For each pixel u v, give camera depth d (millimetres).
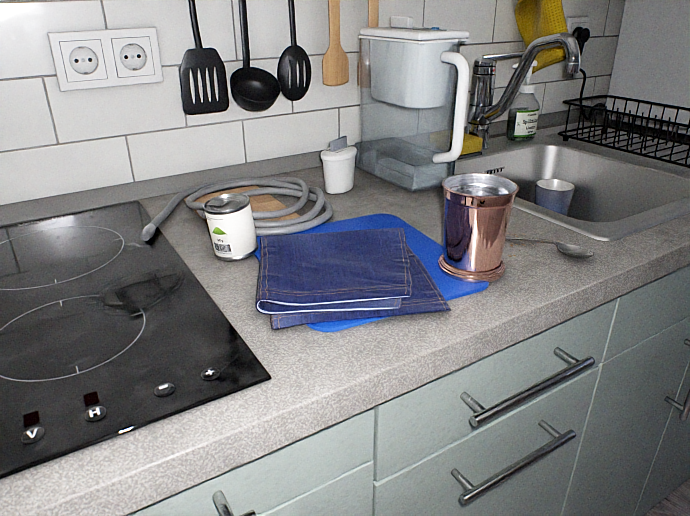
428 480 639
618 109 1190
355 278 597
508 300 577
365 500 586
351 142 1079
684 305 848
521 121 1156
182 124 890
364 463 563
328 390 449
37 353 490
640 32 1223
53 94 775
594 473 920
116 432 401
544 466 798
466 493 624
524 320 560
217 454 407
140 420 411
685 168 1007
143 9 795
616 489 1015
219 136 931
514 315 550
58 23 745
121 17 783
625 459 977
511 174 1144
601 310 705
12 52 730
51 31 744
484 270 603
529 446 746
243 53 872
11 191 794
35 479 366
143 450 390
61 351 493
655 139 1194
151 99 849
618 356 788
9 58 730
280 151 1004
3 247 701
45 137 791
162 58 835
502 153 1110
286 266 616
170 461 386
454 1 1079
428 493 650
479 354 540
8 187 790
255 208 821
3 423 409
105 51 781
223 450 409
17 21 719
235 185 909
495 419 667
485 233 578
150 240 716
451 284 601
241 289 604
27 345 501
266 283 569
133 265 650
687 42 1142
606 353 763
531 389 605
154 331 521
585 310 621
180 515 451
